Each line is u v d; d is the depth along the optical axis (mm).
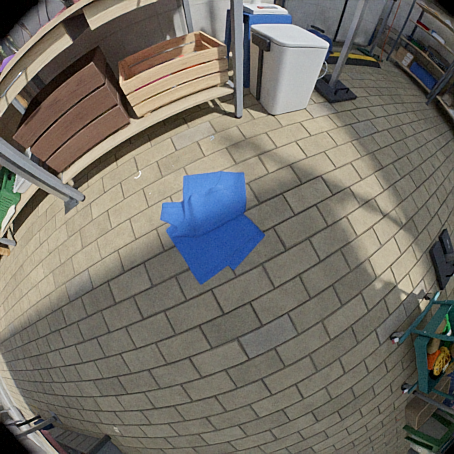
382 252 660
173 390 547
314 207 706
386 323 588
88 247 683
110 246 683
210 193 710
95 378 537
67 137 454
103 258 676
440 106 1028
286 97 697
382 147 791
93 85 358
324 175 740
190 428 495
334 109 841
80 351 567
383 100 900
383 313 600
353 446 398
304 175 739
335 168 753
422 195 721
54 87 364
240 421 509
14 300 598
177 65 467
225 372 572
